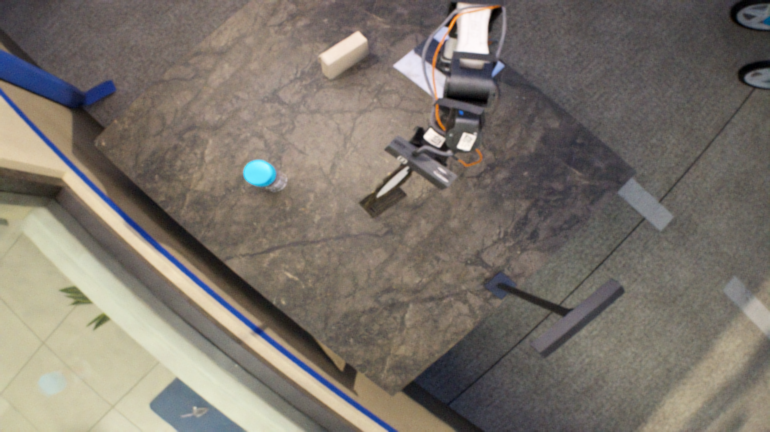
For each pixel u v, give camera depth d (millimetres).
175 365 1328
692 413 2220
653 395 2225
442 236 1451
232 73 1470
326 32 1474
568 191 1455
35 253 2257
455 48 1208
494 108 1464
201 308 1337
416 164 936
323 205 1455
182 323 1305
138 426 2225
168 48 2292
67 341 2241
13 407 2227
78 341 2241
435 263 1448
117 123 1466
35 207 1279
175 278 1354
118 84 2287
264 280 1447
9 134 1222
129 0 2304
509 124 1462
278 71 1470
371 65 1469
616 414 2223
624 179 1456
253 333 1372
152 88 1469
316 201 1455
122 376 2235
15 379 2233
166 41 2294
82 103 2080
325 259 1449
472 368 2234
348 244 1451
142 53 2292
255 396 1324
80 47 2295
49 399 2229
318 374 1437
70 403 2229
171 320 1305
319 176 1458
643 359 2232
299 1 1478
